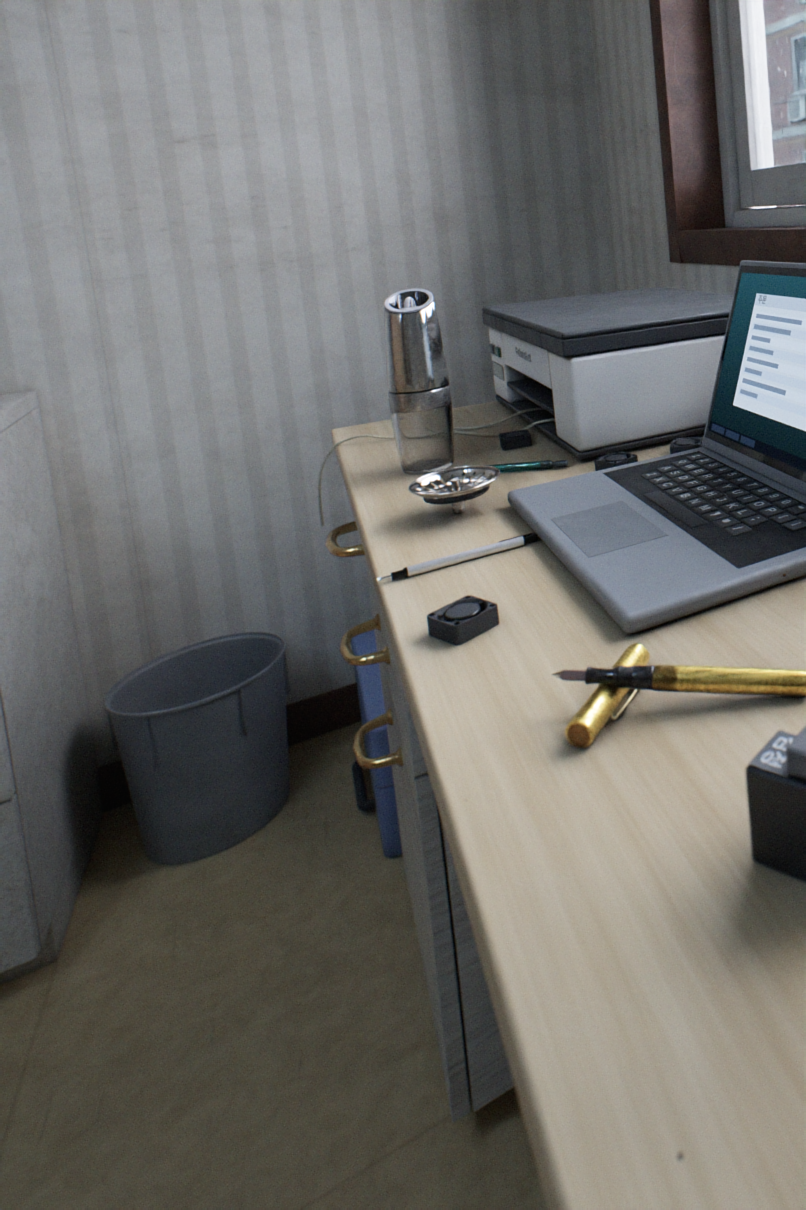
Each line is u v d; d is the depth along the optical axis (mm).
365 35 1600
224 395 1514
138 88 1422
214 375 1504
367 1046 1009
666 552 609
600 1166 234
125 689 1375
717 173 1585
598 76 1829
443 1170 875
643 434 931
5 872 1077
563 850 348
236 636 1503
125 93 1413
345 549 919
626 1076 257
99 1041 1045
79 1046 1041
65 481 1403
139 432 1451
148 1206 865
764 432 781
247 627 1556
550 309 1113
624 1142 239
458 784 393
